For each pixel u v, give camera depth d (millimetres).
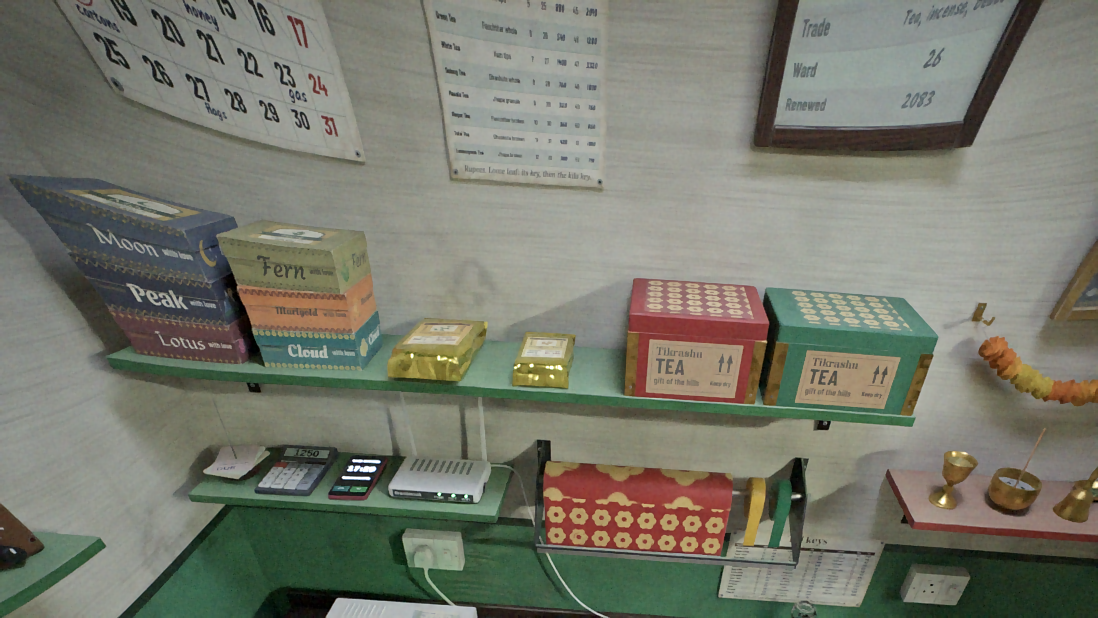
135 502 1152
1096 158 962
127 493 1135
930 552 1422
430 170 988
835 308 990
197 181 1029
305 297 953
